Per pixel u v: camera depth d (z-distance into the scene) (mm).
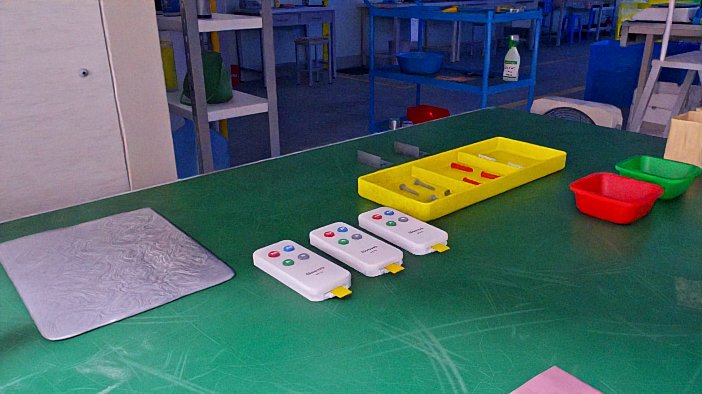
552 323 401
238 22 1775
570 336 387
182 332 395
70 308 421
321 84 5800
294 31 6270
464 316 411
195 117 1780
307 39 5509
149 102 664
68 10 586
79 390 340
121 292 441
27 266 483
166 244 523
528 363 360
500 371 353
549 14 9423
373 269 463
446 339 385
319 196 642
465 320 406
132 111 654
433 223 568
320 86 5691
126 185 678
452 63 7153
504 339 384
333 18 5903
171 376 351
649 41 3436
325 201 627
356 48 6916
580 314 412
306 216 588
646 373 350
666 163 660
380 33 7103
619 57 5005
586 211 578
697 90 3631
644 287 447
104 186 661
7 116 577
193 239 533
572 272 471
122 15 618
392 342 382
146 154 679
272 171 727
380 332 393
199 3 1753
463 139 864
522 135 882
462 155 737
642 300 429
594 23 10459
